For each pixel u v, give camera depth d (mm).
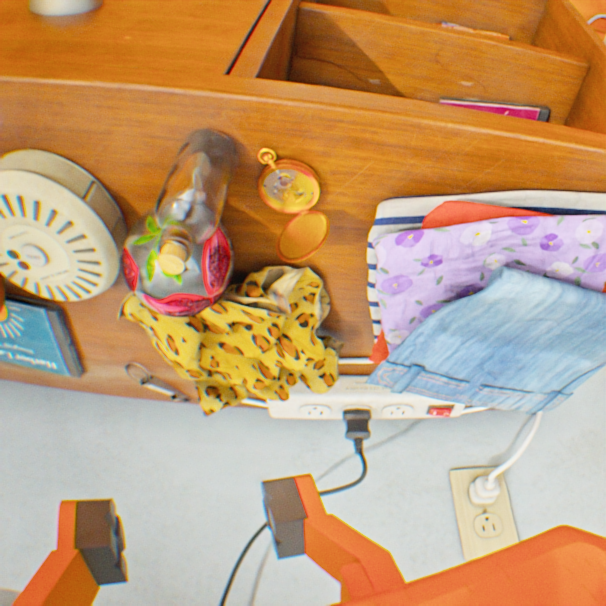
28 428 387
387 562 104
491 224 325
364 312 441
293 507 112
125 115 254
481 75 595
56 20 277
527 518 569
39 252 251
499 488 553
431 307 370
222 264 292
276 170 307
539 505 587
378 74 560
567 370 446
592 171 384
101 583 79
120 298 356
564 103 651
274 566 424
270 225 347
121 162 274
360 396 493
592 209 386
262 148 301
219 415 519
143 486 419
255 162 307
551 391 469
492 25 785
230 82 276
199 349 366
